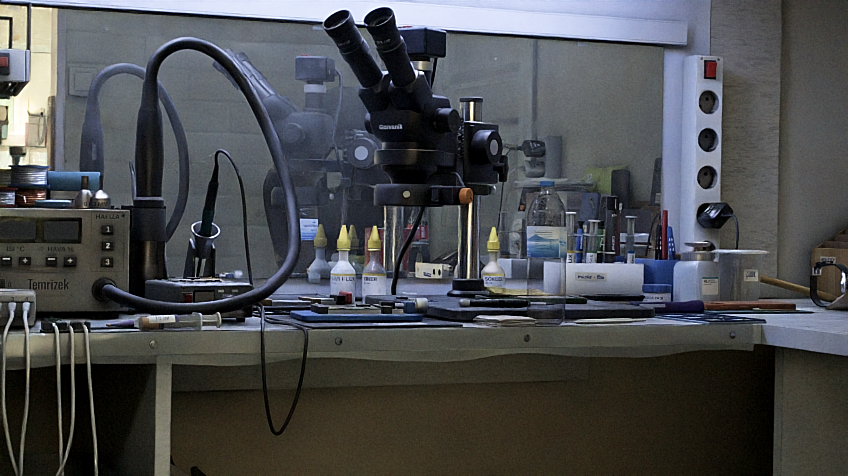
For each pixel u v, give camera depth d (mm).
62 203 1977
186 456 2316
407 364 2391
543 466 2536
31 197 2029
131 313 2024
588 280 2393
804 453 2041
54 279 1909
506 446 2511
